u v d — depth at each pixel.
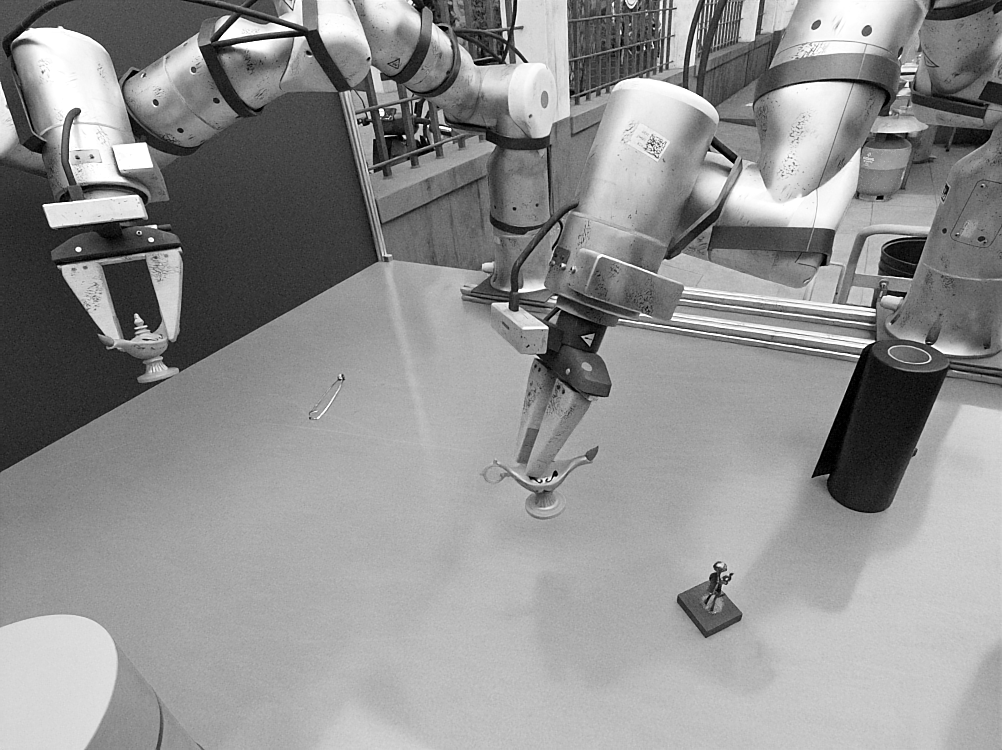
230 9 0.613
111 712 0.313
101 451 0.891
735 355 0.955
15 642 0.343
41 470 0.863
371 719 0.500
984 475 0.675
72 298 0.906
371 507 0.727
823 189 0.472
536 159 1.044
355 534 0.690
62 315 0.899
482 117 1.019
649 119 0.439
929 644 0.510
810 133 0.463
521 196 1.069
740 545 0.622
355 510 0.725
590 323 0.508
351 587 0.624
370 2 0.765
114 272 0.953
